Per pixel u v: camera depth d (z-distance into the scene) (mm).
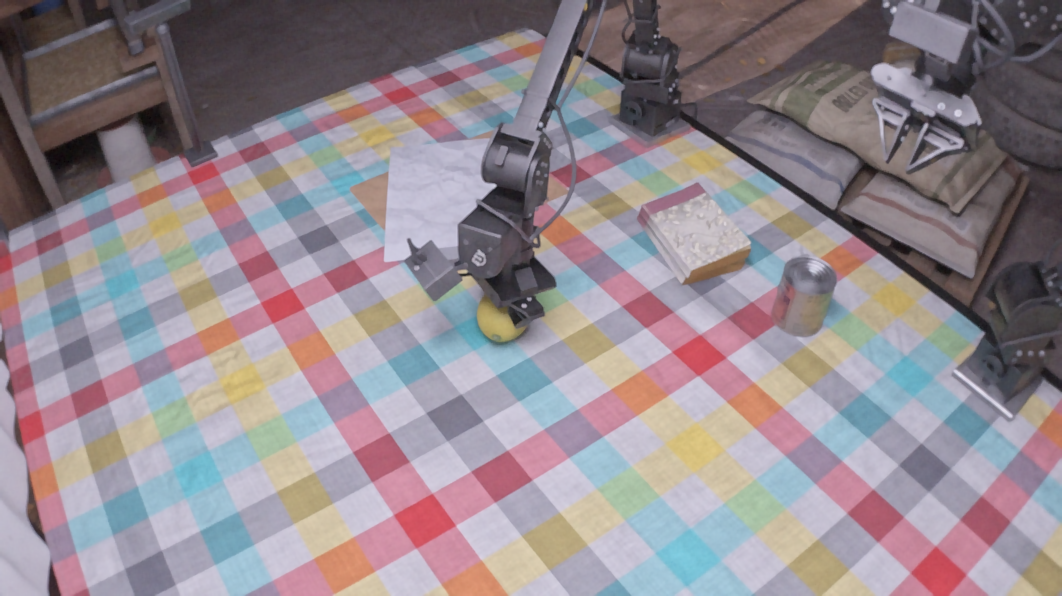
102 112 2165
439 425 1003
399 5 3666
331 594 831
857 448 945
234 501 921
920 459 924
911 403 991
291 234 1292
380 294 1181
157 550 867
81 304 1186
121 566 848
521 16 3511
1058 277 851
